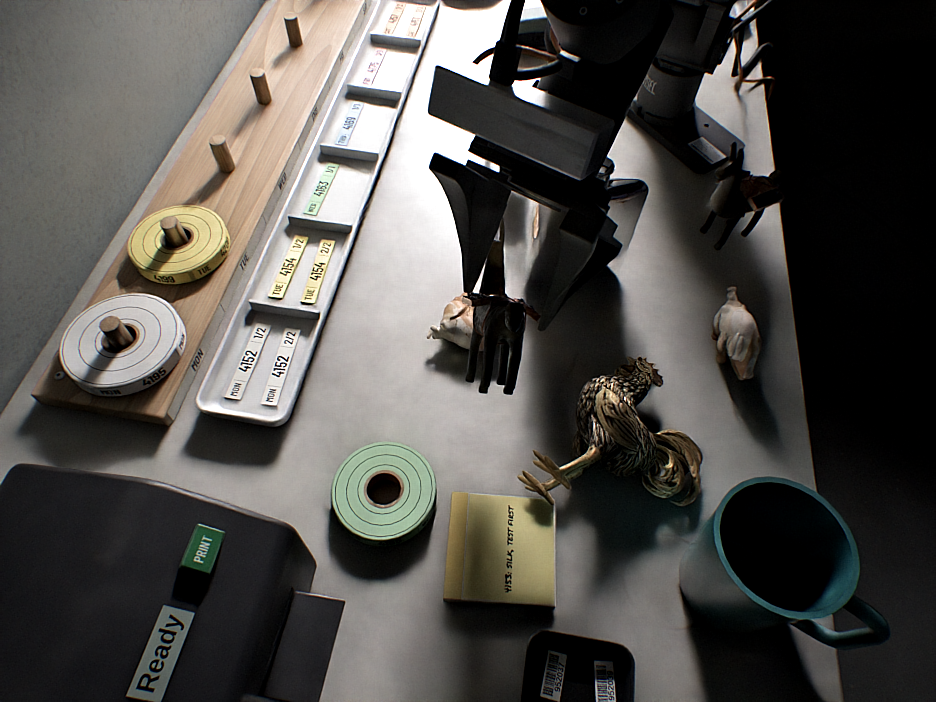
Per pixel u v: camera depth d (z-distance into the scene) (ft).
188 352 1.710
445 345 1.811
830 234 6.192
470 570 1.447
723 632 1.422
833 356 5.421
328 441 1.640
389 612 1.422
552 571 1.452
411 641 1.392
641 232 2.071
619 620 1.428
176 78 2.211
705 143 2.265
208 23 2.355
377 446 1.586
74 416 1.656
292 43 2.454
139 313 1.717
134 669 1.024
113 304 1.730
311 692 1.208
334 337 1.813
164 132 2.192
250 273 1.929
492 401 1.718
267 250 1.910
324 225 2.000
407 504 1.509
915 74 7.668
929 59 7.847
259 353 1.757
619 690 1.341
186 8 2.204
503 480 1.598
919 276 5.937
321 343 1.801
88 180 1.861
